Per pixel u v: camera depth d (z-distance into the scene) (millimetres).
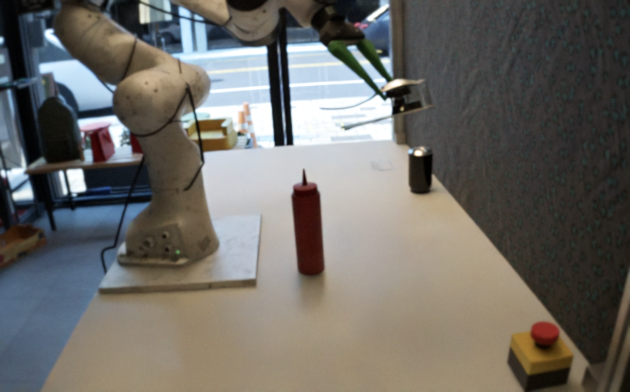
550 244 790
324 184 1453
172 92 897
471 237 1087
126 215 3408
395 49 1722
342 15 878
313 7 875
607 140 607
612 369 556
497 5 907
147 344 788
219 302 901
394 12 1675
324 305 876
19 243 3031
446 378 681
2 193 2981
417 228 1147
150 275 970
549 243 794
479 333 770
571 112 692
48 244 3015
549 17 719
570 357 620
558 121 734
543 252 817
